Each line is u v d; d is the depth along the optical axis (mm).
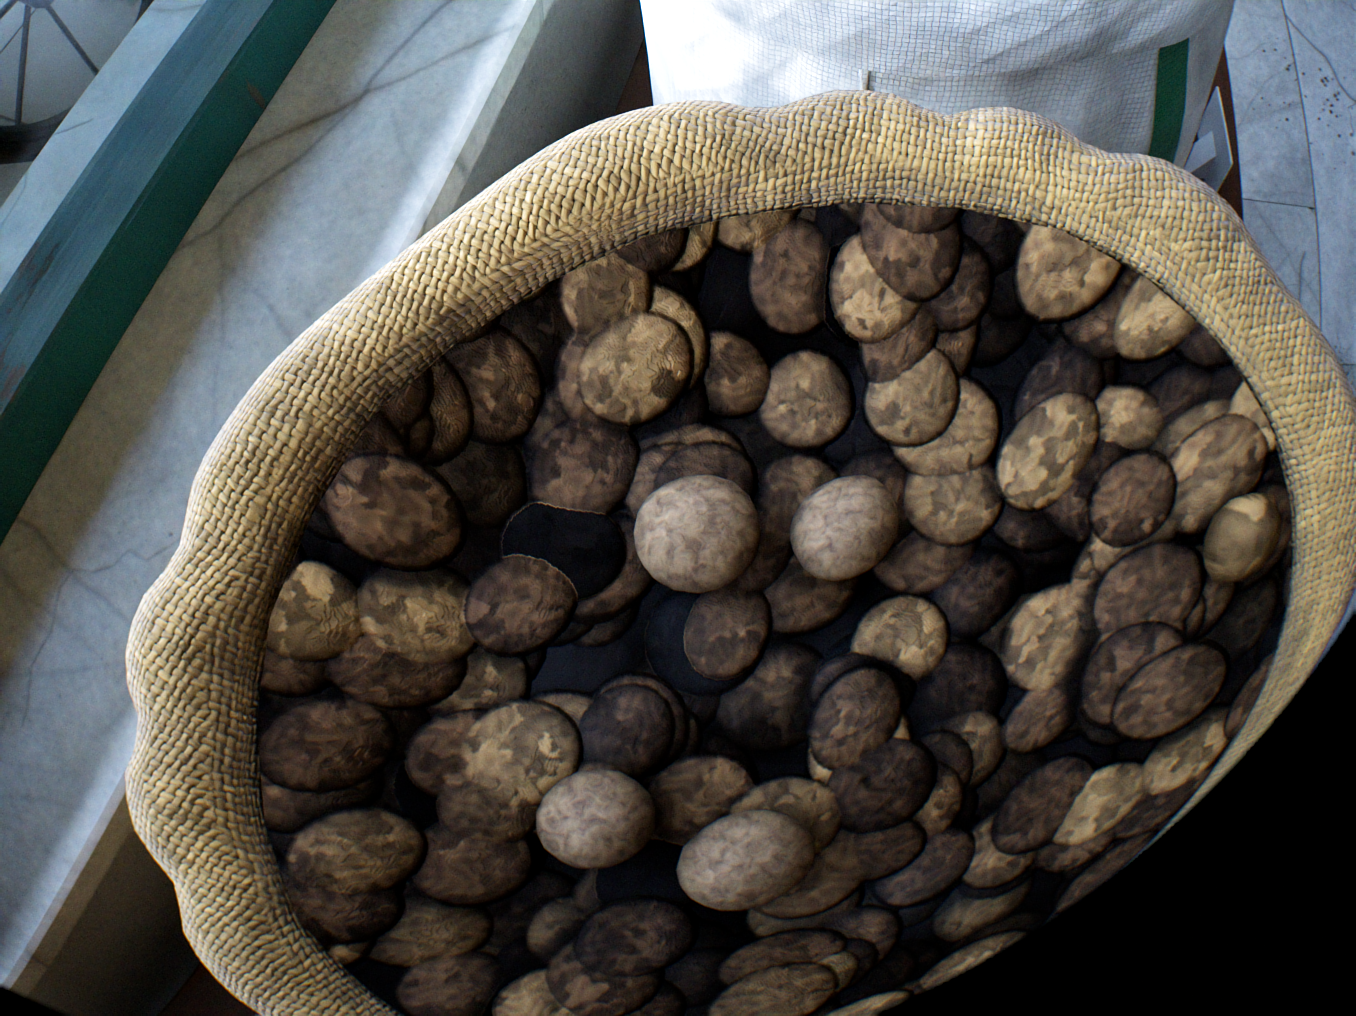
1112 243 239
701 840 169
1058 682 181
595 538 265
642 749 212
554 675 237
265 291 502
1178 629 164
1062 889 101
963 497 238
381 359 276
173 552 402
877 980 109
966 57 333
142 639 216
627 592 251
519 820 202
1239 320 199
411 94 577
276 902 165
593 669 236
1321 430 157
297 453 259
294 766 205
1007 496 232
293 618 236
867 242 281
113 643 370
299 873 175
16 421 429
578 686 233
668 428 283
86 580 397
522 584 259
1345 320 608
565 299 293
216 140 558
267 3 595
